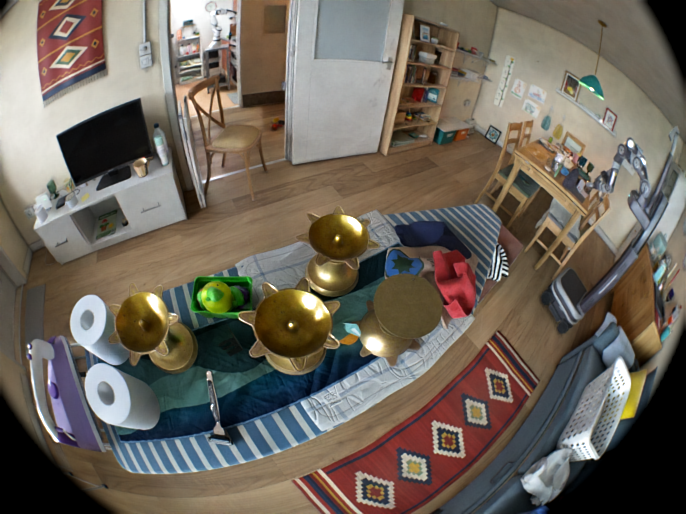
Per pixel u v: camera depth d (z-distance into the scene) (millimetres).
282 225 1821
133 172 1410
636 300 617
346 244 461
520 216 2143
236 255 1584
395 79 2184
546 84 2315
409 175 2446
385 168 2493
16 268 738
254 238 1706
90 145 1096
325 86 1983
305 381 348
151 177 1384
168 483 378
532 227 2029
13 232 799
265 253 543
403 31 1859
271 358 362
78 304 264
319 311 345
